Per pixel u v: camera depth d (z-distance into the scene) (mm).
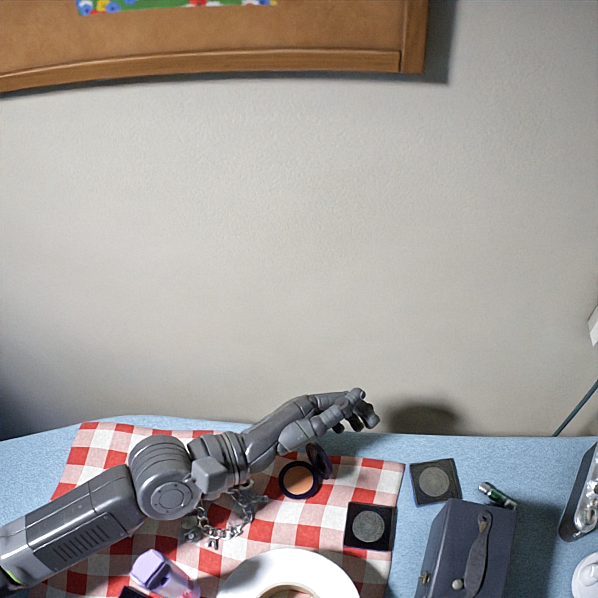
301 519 586
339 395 571
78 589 534
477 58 337
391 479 610
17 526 475
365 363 664
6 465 642
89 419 928
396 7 309
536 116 365
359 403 576
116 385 798
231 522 588
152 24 335
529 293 524
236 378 731
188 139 424
